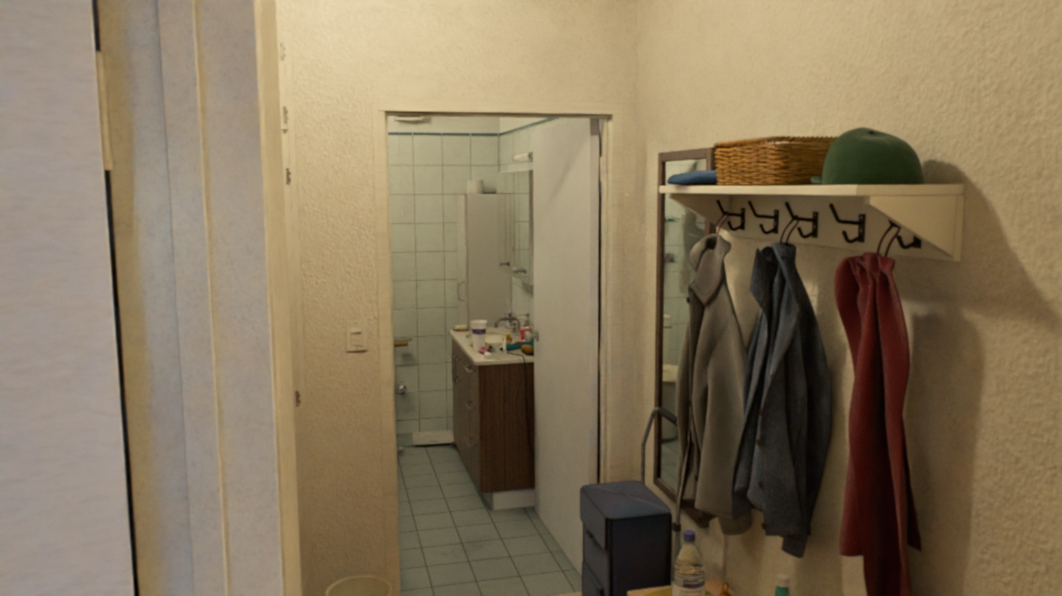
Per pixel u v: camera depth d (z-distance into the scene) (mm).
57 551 680
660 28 2920
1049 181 1376
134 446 743
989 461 1523
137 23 701
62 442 673
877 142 1572
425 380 5745
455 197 5637
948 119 1592
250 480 771
